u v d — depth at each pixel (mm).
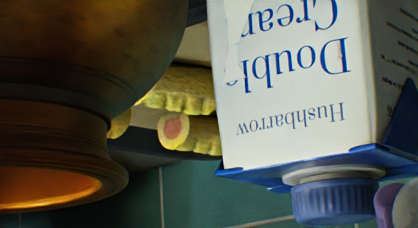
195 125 739
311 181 335
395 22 337
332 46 323
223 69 343
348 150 316
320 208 333
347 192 332
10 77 333
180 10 370
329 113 320
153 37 357
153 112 749
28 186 410
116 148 791
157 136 812
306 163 326
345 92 319
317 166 332
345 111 318
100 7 333
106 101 365
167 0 357
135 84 369
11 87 334
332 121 319
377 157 324
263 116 332
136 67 360
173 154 825
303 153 323
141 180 966
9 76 333
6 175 413
